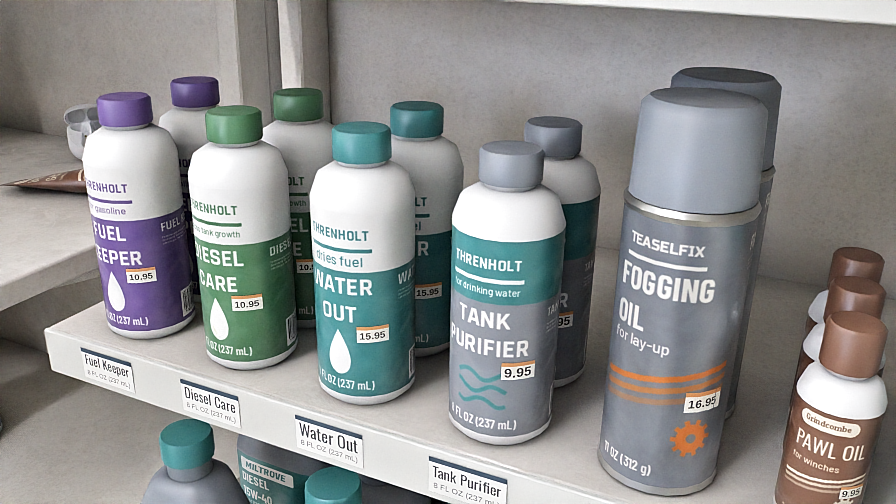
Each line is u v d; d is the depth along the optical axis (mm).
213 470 635
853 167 642
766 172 437
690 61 670
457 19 746
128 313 564
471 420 463
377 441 478
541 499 440
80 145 913
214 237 503
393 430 480
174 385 543
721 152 360
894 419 497
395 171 467
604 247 758
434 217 521
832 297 411
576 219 480
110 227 542
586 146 733
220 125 489
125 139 528
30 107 1039
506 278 424
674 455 417
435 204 518
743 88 416
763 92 418
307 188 554
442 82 774
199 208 501
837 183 651
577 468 449
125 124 529
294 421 503
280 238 518
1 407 1062
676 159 366
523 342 439
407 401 509
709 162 361
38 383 1119
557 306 449
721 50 656
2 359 1178
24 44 1005
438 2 749
